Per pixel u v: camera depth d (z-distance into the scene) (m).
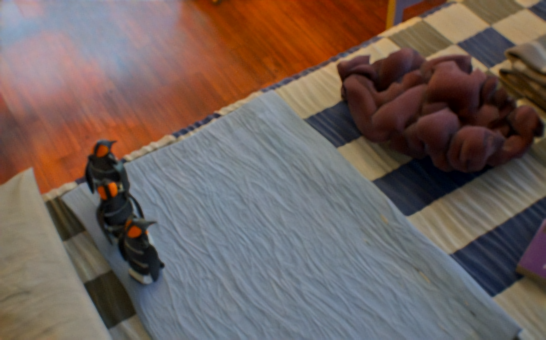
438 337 1.236
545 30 1.721
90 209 1.424
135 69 2.527
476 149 1.363
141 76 2.504
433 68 1.549
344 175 1.438
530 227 1.373
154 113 2.393
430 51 1.688
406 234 1.346
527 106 1.452
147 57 2.564
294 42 2.592
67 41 2.630
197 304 1.288
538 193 1.425
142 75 2.507
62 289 1.170
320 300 1.286
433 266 1.304
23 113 2.409
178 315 1.275
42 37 2.647
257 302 1.287
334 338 1.240
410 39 1.713
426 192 1.431
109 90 2.466
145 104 2.420
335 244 1.359
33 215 1.279
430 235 1.364
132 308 1.289
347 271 1.322
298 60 2.533
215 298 1.294
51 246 1.239
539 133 1.446
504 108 1.490
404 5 2.391
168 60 2.551
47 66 2.549
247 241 1.368
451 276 1.285
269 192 1.439
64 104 2.430
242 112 1.574
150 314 1.277
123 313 1.285
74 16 2.717
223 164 1.487
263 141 1.519
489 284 1.300
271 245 1.361
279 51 2.565
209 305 1.286
